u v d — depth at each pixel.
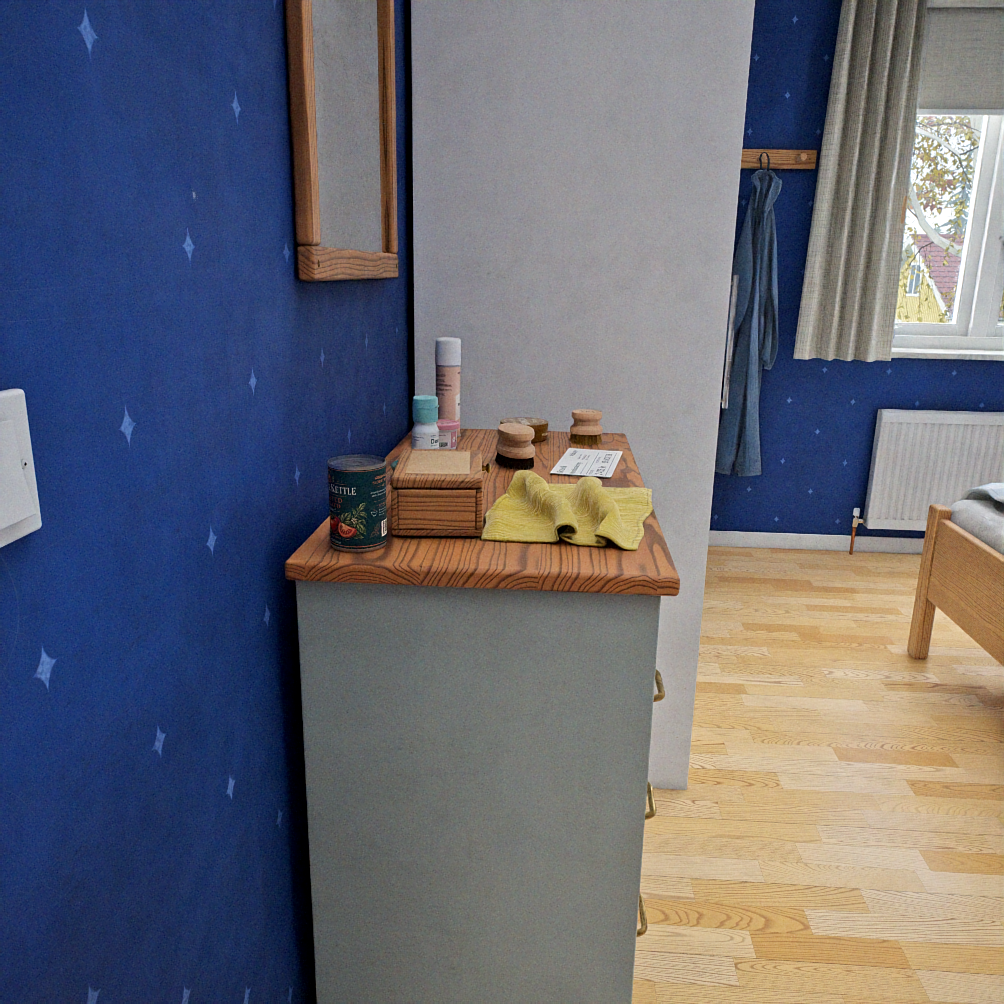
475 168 1.666
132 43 0.620
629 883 1.037
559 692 0.976
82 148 0.561
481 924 1.069
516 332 1.744
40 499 0.528
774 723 2.300
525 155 1.653
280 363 0.972
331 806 1.038
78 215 0.559
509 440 1.392
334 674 0.990
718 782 2.029
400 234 1.654
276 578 0.985
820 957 1.513
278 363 0.965
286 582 1.022
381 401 1.532
